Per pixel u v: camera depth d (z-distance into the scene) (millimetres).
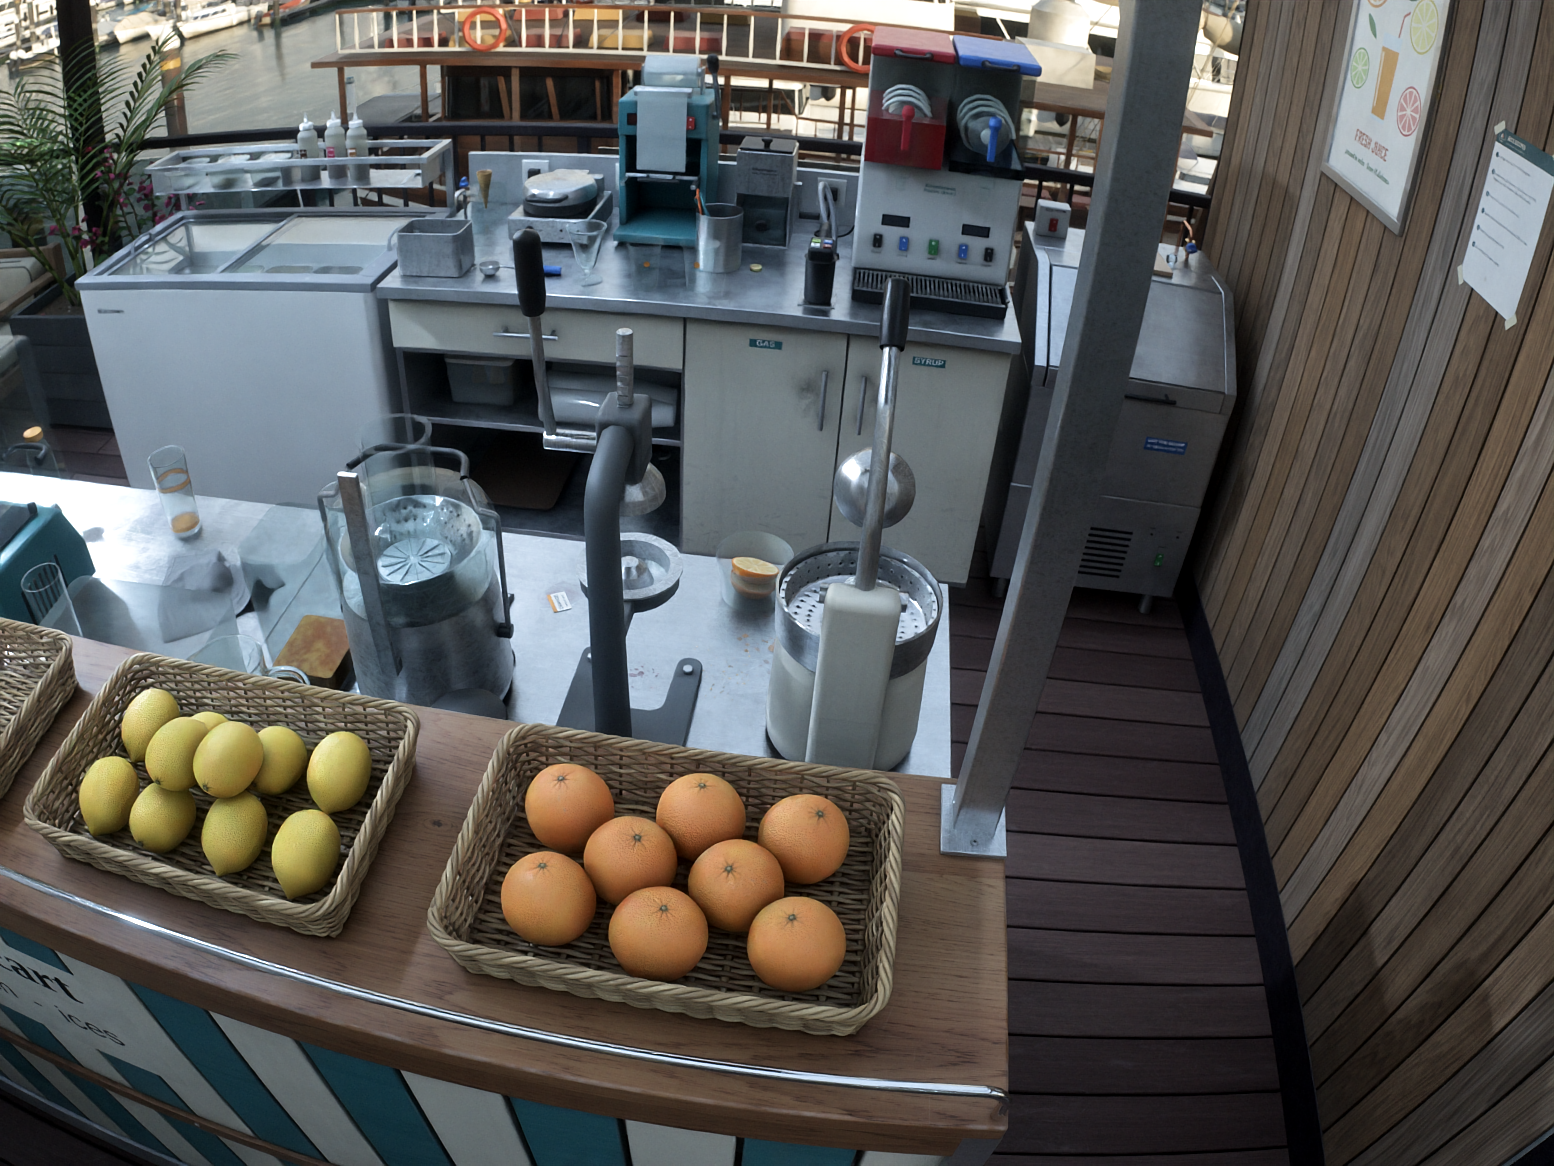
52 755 892
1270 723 2252
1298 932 1893
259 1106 954
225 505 1705
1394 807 1612
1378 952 1550
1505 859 1231
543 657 1455
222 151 2984
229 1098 964
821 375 2539
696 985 771
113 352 2768
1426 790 1511
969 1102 700
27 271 3482
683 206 2885
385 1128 899
